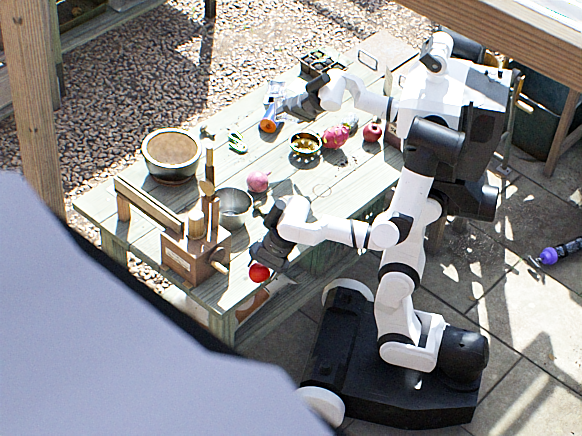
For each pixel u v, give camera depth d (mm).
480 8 1653
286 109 3353
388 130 3677
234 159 3525
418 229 3273
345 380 3751
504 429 3955
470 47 3087
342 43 5327
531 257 4507
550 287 4473
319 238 2876
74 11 4729
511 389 4083
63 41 4631
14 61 2679
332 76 3238
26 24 2594
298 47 5234
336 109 3245
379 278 3479
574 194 4892
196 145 3383
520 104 4407
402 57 4153
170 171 3306
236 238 3296
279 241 2913
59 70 4571
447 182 3142
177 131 3399
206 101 4854
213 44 5122
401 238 2860
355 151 3659
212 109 4816
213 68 5011
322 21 5423
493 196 3207
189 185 3409
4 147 4424
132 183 3139
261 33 5248
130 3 4889
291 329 4076
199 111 4795
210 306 3104
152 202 3117
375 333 3915
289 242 2920
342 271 4003
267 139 3618
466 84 2939
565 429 4005
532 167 4959
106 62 4905
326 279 3955
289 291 3884
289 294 3875
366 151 3670
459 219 4535
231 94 4913
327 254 4024
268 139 3619
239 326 3687
